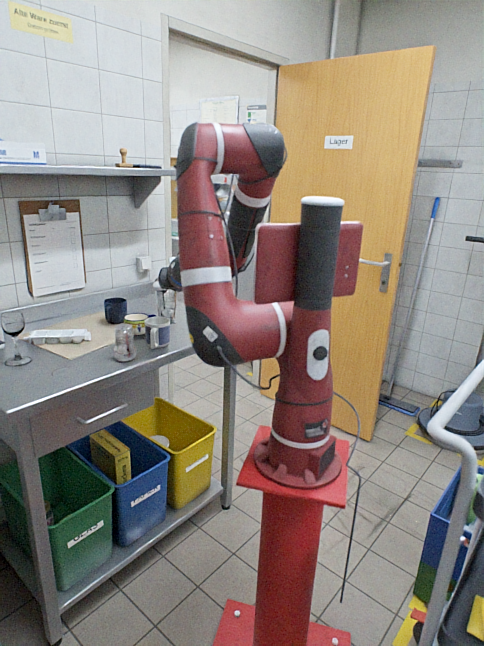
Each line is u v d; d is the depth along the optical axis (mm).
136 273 1976
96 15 1562
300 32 2413
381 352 2351
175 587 1620
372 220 2213
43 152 1375
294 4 2322
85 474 1611
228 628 1472
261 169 959
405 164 2047
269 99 2476
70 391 1173
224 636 1446
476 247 2686
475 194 2623
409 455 2438
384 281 2239
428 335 3007
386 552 1808
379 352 2359
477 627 910
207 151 883
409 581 1683
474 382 994
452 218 2736
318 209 817
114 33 1627
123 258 1903
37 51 1447
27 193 1534
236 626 1479
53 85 1511
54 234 1632
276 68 2403
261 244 843
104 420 1314
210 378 3225
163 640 1438
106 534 1530
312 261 852
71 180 1642
